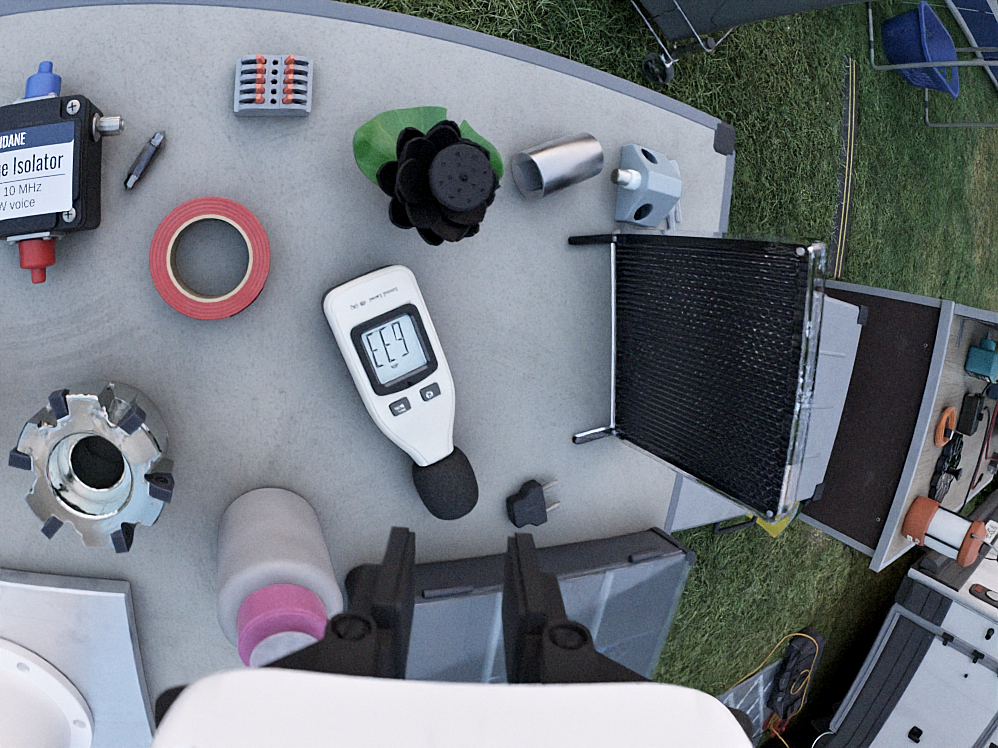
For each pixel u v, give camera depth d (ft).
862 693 7.157
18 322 0.620
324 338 0.876
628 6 3.406
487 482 1.111
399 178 0.667
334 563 0.996
